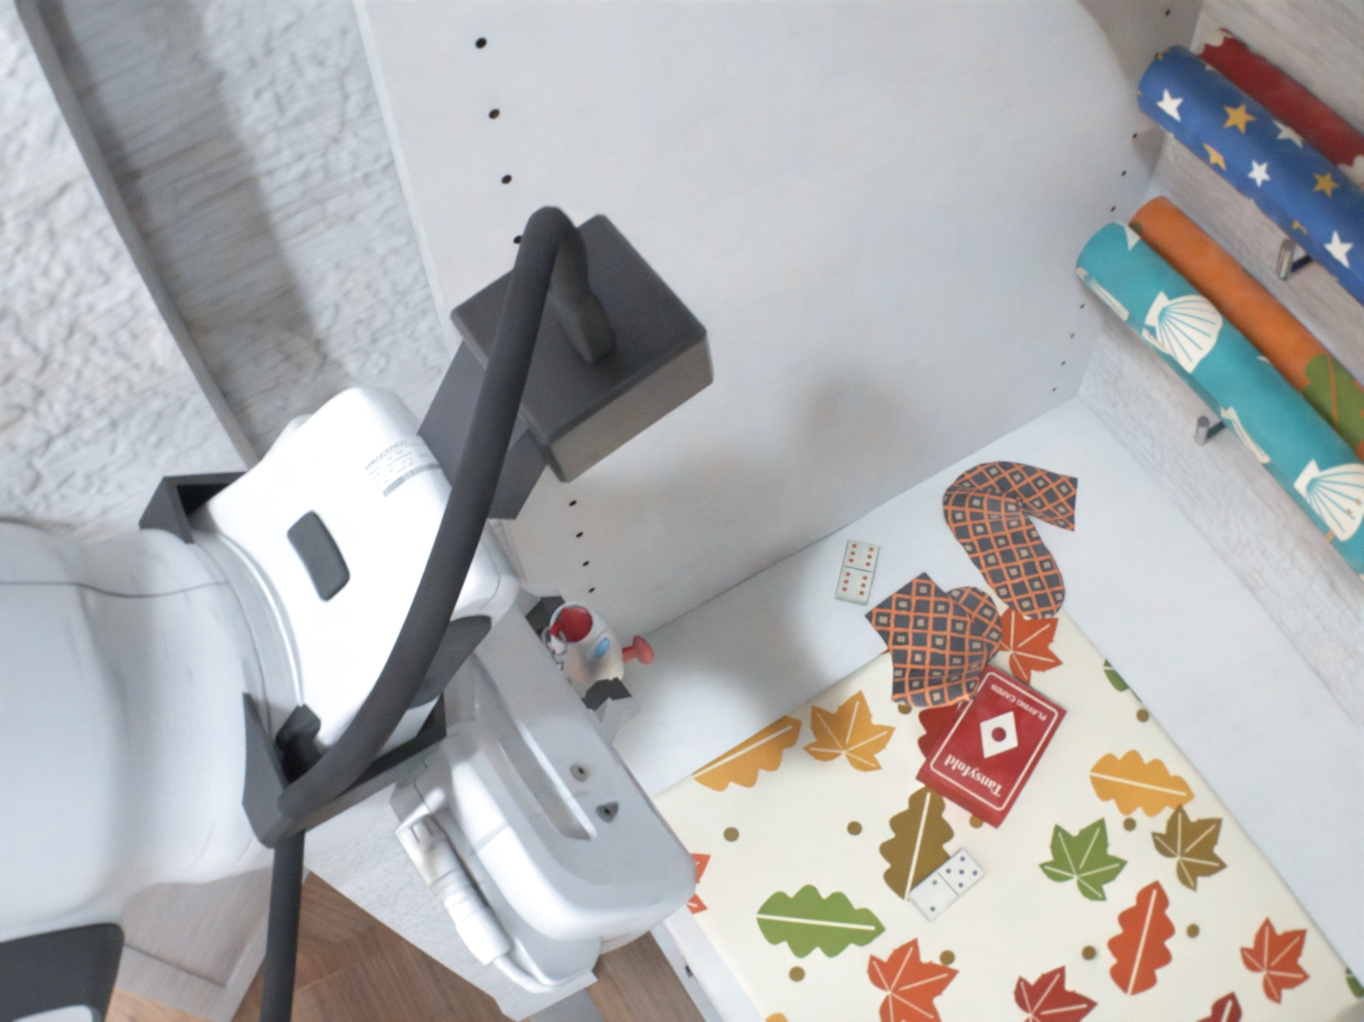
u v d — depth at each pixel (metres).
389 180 0.392
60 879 0.176
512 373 0.169
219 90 0.321
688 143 0.433
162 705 0.199
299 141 0.356
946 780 0.662
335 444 0.241
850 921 0.633
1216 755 0.676
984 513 0.770
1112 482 0.804
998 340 0.708
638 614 0.723
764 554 0.757
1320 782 0.656
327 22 0.325
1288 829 0.640
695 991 1.327
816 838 0.666
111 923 0.209
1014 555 0.769
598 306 0.207
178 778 0.201
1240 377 0.547
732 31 0.397
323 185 0.376
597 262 0.231
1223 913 0.612
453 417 0.236
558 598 0.409
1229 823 0.647
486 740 0.300
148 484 0.369
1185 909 0.618
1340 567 0.642
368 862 0.725
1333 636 0.672
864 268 0.566
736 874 0.655
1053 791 0.672
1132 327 0.608
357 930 1.493
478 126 0.372
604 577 0.663
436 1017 1.419
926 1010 0.599
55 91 0.248
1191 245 0.603
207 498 0.260
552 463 0.227
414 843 0.271
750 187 0.473
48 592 0.182
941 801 0.674
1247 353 0.550
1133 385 0.780
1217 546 0.764
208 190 0.349
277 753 0.221
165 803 0.199
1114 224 0.609
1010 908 0.631
